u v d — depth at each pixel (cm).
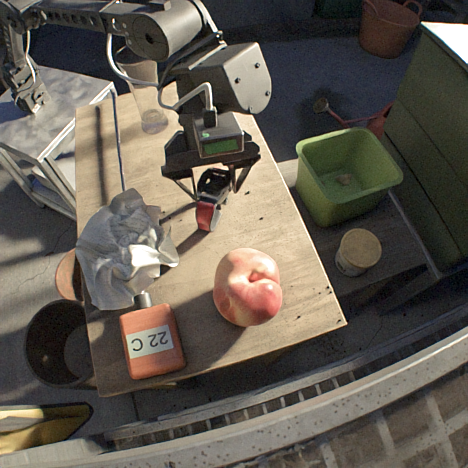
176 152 39.3
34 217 134.0
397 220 80.1
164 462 12.4
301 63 182.6
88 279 42.6
